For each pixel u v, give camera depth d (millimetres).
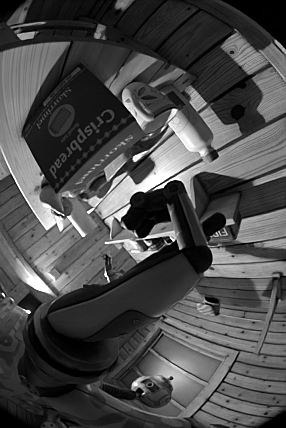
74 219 692
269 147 288
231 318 816
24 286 856
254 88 213
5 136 123
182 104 282
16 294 787
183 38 205
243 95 248
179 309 1260
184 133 317
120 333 52
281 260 428
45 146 145
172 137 483
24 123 135
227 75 234
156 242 782
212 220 97
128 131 142
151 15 161
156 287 51
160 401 167
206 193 534
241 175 401
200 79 289
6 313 146
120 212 1071
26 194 317
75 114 128
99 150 141
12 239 897
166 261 57
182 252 65
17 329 133
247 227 485
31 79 81
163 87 274
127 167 654
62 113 129
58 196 384
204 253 57
